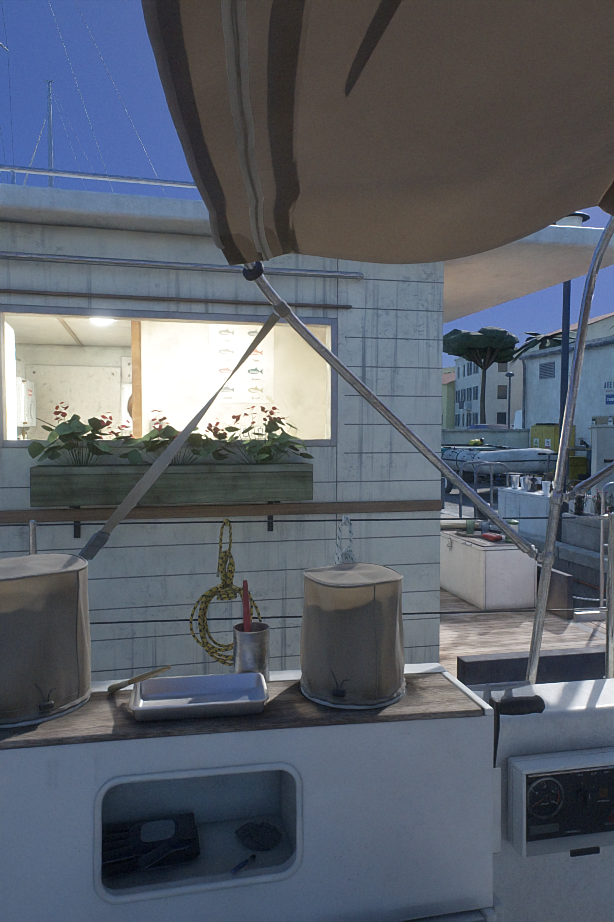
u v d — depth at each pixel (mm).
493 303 4411
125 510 1697
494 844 1348
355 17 749
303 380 4251
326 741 1188
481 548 4849
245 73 819
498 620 4618
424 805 1218
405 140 1062
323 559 3031
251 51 784
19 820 1101
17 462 2730
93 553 1727
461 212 1427
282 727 1174
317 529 3019
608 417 13634
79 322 5116
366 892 1203
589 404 14244
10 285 2695
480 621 4591
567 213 1651
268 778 1442
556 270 3496
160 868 1278
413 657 3149
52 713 1189
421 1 734
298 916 1176
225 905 1151
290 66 837
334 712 1210
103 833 1372
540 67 911
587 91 1018
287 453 2973
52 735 1126
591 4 789
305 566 3014
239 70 804
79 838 1113
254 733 1170
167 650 2897
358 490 3053
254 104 906
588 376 14271
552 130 1138
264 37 764
